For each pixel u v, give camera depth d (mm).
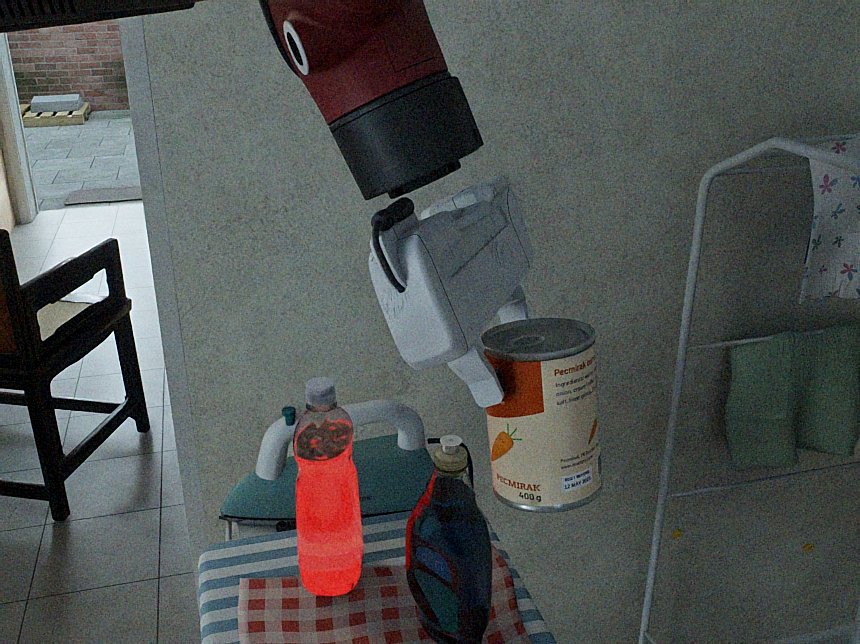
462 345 470
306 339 1319
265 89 1161
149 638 2075
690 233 1428
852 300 1578
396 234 472
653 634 1784
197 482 1364
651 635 1784
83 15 357
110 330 2708
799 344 1473
